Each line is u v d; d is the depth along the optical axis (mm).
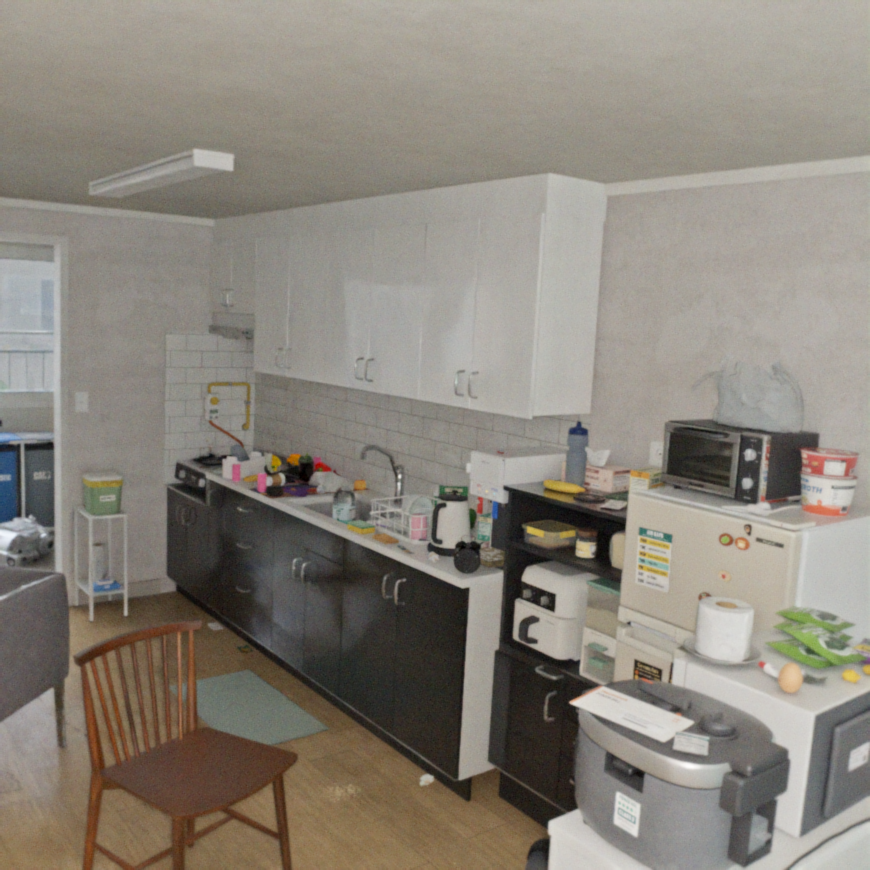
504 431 3790
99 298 5027
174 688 4110
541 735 3040
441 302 3583
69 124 2626
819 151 2478
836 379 2615
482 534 3671
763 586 2247
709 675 1740
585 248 3260
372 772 3460
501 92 2035
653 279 3141
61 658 3416
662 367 3125
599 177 3148
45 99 2303
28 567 5848
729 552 2324
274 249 4710
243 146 2880
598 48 1667
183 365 5371
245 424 5668
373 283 3970
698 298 2993
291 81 2025
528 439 3673
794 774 1598
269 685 4202
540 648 3065
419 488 4295
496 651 3213
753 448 2411
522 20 1532
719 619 1764
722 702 1651
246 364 5621
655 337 3144
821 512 2375
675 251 3060
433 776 3414
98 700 3952
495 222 3304
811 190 2651
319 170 3309
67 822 3001
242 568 4599
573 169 3013
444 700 3259
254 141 2785
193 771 2544
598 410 3373
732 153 2584
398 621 3476
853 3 1354
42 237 4790
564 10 1471
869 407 2538
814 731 1568
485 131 2473
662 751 1456
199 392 5456
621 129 2353
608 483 3110
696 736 1485
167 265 5238
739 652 1760
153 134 2736
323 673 3968
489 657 3245
